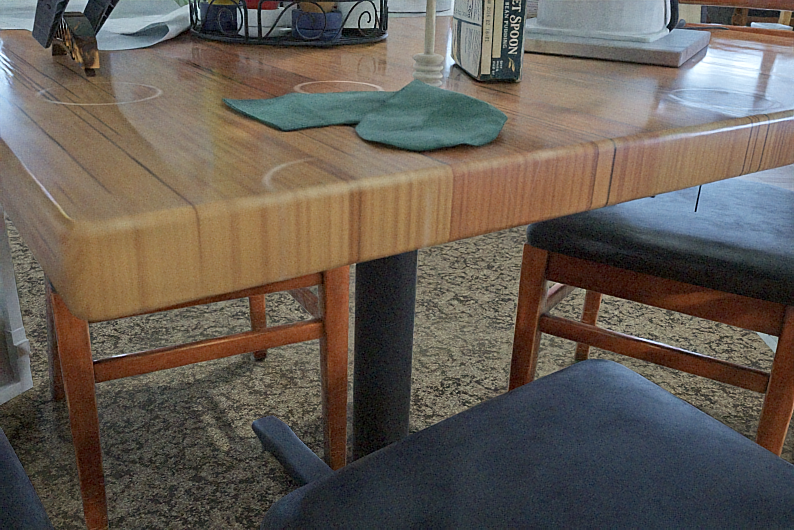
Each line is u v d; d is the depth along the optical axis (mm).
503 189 386
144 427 1433
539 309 1223
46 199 303
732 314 1079
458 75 601
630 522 549
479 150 393
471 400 1555
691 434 653
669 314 1947
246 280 320
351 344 1749
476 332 1823
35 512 559
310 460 1282
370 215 345
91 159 353
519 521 546
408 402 1017
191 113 447
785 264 1025
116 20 848
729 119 484
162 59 622
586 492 577
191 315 1852
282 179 335
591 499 570
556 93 545
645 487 585
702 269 1055
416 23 941
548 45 725
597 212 1178
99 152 365
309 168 352
